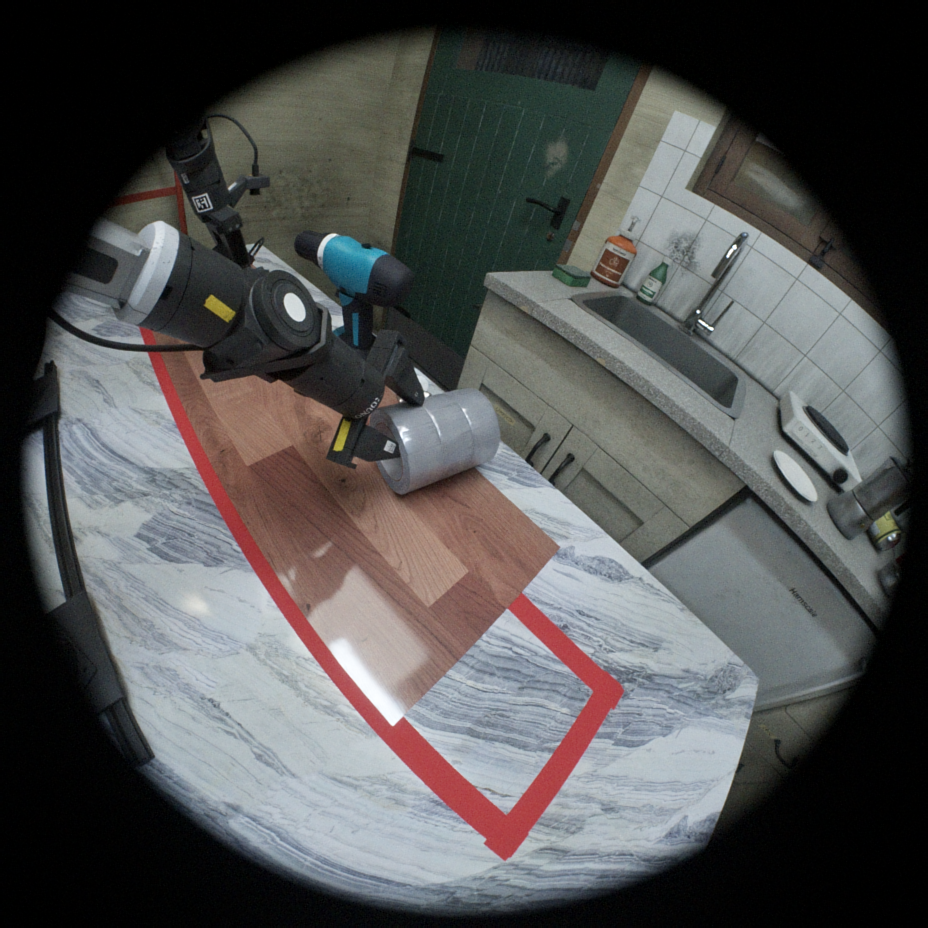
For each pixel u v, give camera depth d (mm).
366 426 335
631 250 822
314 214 1413
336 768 253
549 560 464
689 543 644
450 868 215
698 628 455
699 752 330
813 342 671
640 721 348
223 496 391
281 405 509
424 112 1099
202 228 1089
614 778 298
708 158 675
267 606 330
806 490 484
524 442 848
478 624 382
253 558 357
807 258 630
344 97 1049
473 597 402
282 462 445
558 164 917
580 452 734
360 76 1006
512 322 705
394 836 225
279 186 1194
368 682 311
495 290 670
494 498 508
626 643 414
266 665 293
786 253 624
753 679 415
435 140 1146
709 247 758
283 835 200
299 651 312
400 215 1478
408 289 449
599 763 308
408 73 1026
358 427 325
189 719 235
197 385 485
